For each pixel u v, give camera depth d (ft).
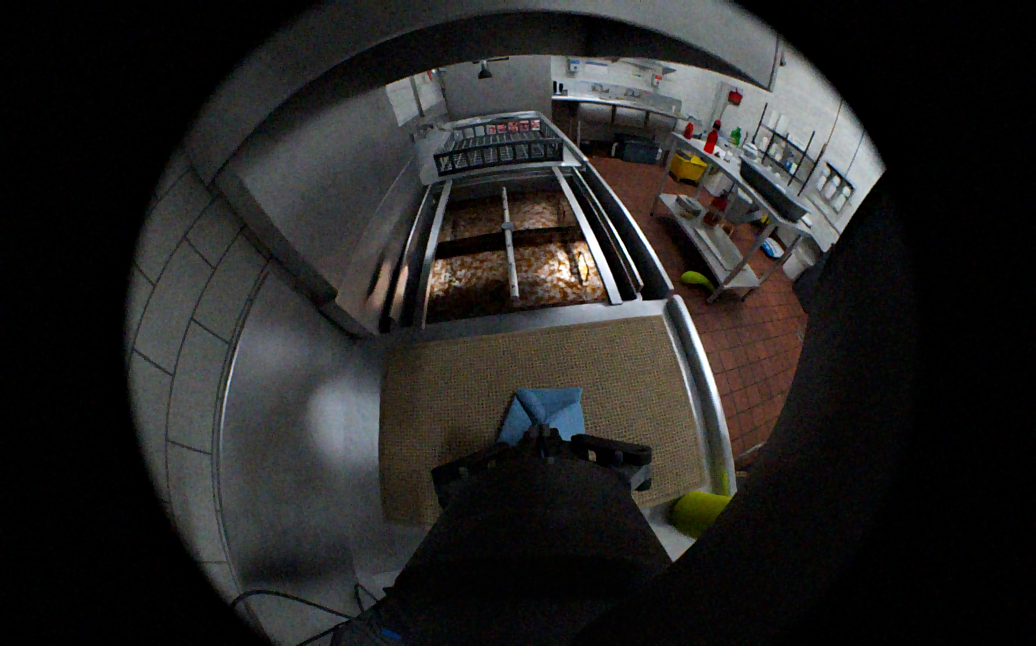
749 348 4.029
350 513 0.886
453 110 4.047
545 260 1.995
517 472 0.198
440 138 3.419
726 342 4.158
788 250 2.710
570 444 0.481
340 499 0.895
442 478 0.354
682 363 1.196
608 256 1.932
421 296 1.528
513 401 1.136
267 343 0.665
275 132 0.350
